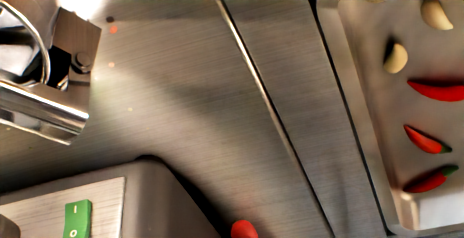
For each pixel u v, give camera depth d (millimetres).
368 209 555
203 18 366
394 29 425
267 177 510
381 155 495
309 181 526
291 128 457
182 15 363
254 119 448
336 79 421
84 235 428
